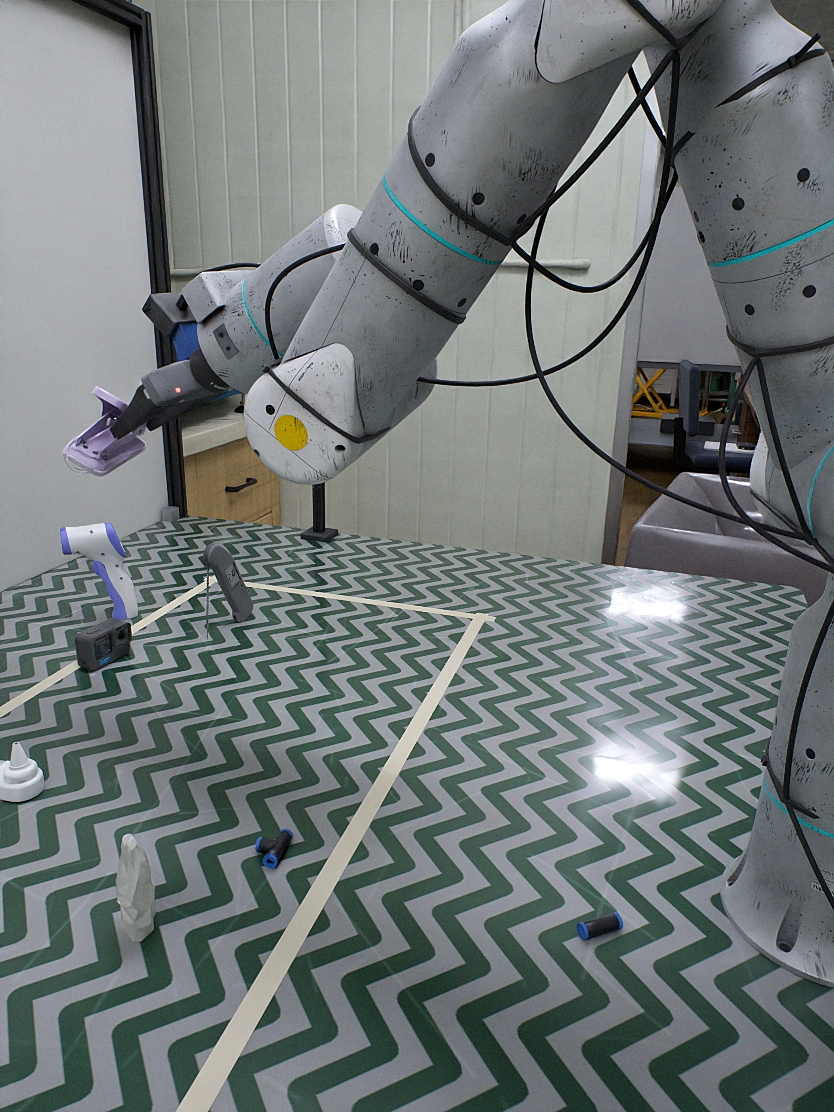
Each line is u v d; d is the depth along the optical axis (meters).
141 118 1.524
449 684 1.068
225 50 2.092
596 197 1.920
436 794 0.837
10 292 1.289
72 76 1.360
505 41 0.468
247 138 2.144
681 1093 0.532
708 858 0.752
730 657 1.164
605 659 1.149
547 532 2.212
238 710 0.992
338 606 1.315
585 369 2.049
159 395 0.792
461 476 2.241
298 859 0.739
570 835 0.779
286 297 0.712
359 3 1.956
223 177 2.197
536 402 2.113
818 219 0.509
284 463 0.653
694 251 5.037
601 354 2.026
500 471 2.201
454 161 0.506
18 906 0.677
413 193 0.527
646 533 1.877
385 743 0.928
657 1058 0.556
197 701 1.010
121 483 1.612
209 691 1.036
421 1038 0.567
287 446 0.643
